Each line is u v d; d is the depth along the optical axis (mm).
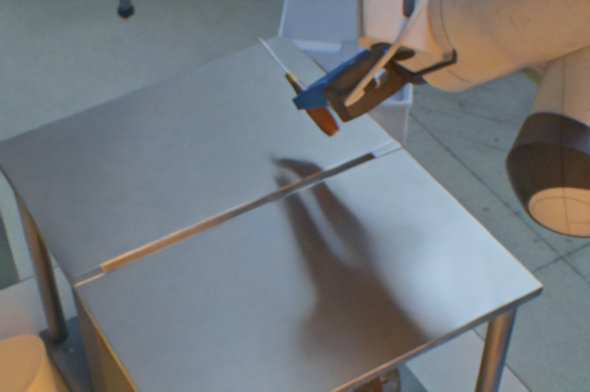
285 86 1096
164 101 1090
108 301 912
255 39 3094
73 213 987
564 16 690
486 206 2588
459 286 902
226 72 1117
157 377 855
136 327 891
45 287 1183
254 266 930
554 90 741
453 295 896
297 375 849
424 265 921
